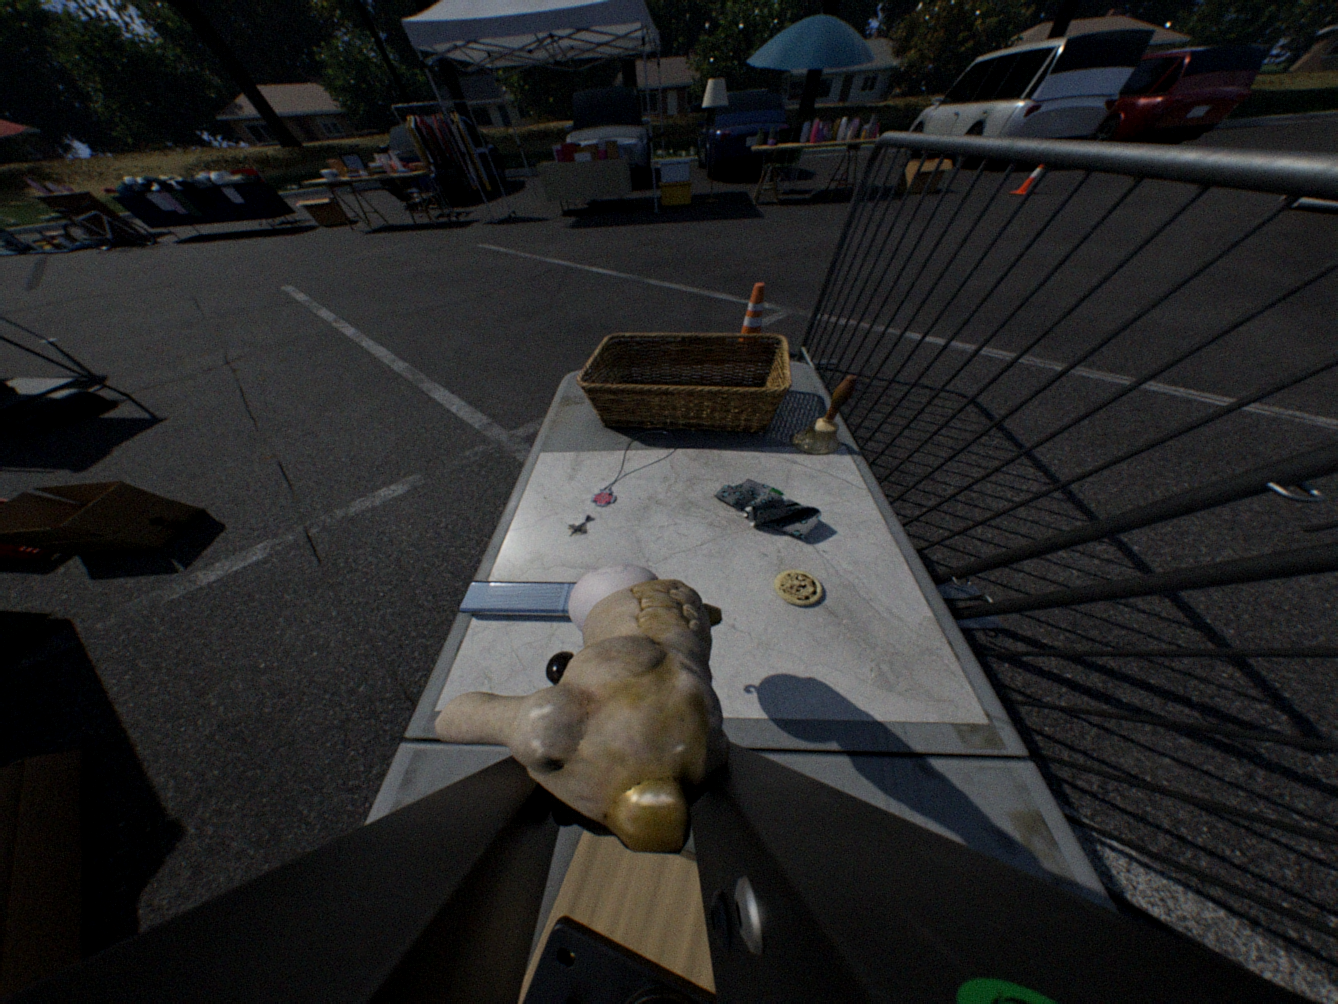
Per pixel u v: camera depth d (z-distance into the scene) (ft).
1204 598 3.317
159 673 3.402
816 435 1.764
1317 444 4.590
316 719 3.047
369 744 2.896
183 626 3.733
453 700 0.253
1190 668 2.929
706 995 0.687
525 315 9.572
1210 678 2.872
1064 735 2.674
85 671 3.458
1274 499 4.039
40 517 4.283
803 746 0.994
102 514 4.055
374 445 5.801
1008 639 3.168
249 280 14.140
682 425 1.976
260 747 2.926
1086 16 105.344
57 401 6.739
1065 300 8.187
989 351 6.758
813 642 1.185
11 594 4.150
